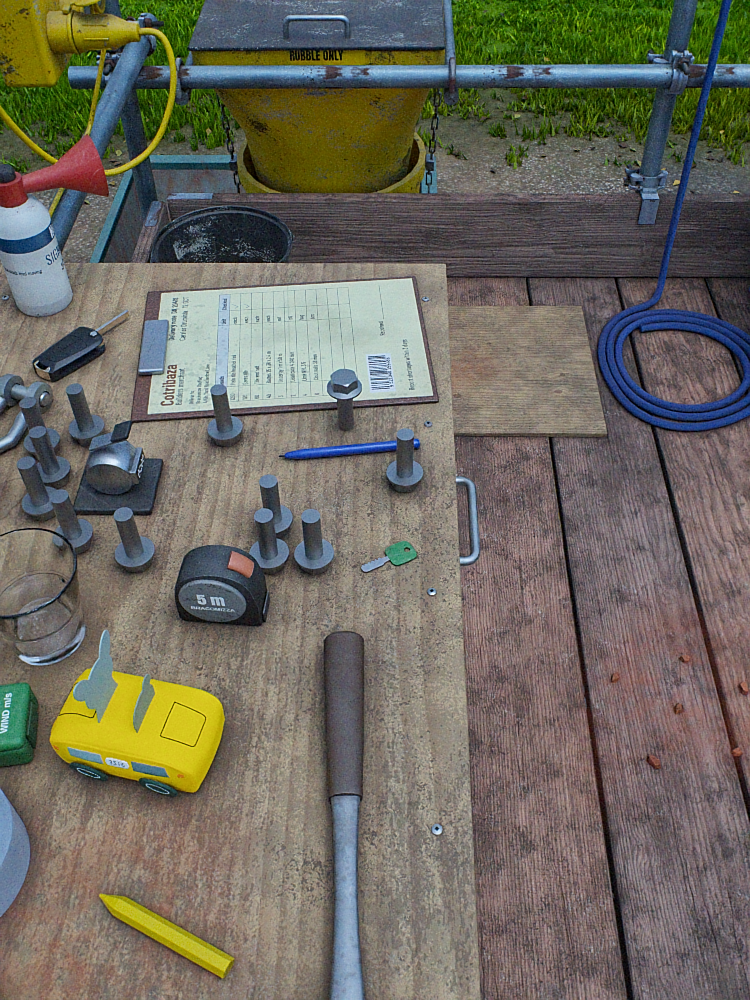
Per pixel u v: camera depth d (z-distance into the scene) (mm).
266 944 641
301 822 697
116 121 1895
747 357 2283
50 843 689
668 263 2402
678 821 1516
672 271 2489
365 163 2453
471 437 2111
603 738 1615
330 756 711
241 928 648
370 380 1021
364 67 2119
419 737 742
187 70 2126
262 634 809
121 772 699
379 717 754
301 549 851
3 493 923
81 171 1030
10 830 650
